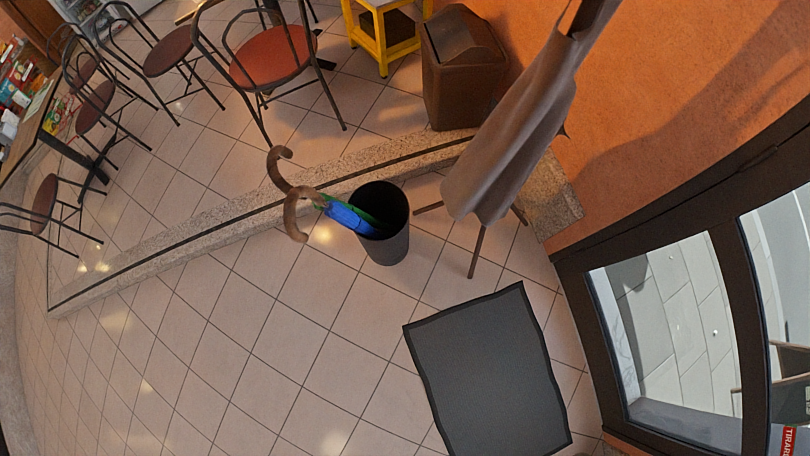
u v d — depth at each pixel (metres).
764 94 0.209
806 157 0.151
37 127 0.735
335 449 1.136
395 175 1.342
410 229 1.407
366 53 1.563
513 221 1.394
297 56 0.989
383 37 1.222
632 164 0.664
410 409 1.182
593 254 0.981
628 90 0.577
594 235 0.942
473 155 0.781
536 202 1.265
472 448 1.106
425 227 1.406
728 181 0.366
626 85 0.577
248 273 1.382
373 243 0.936
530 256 1.343
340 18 1.683
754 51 0.192
